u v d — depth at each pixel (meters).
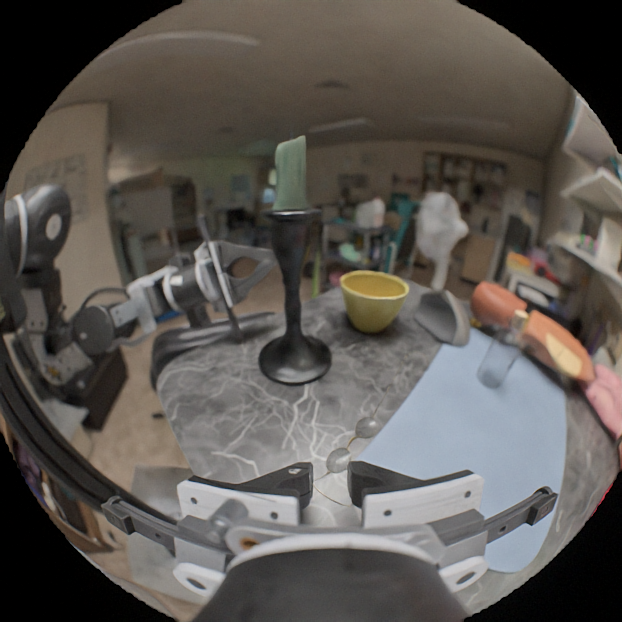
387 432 0.191
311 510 0.131
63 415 0.678
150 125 1.884
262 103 2.054
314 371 0.257
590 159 0.342
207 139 3.363
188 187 5.010
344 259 2.193
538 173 2.050
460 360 0.278
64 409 0.663
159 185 3.931
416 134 2.977
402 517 0.051
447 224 1.113
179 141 3.061
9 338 0.455
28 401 0.079
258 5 0.343
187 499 0.054
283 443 0.183
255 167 6.171
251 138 3.785
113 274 1.638
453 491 0.052
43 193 0.089
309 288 2.809
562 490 0.085
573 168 0.760
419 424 0.196
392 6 0.324
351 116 2.568
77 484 0.110
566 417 0.163
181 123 2.199
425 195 3.660
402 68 1.100
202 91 1.431
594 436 0.113
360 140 3.979
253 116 2.502
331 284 2.578
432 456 0.164
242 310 2.285
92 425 0.843
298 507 0.058
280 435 0.190
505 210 2.405
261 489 0.062
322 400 0.229
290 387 0.243
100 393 0.931
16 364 0.494
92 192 1.163
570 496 0.070
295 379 0.246
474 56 0.579
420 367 0.273
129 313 0.227
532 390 0.214
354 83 1.534
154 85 0.971
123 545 0.356
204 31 0.479
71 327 0.198
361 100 1.957
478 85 0.961
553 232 1.488
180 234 5.162
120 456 0.800
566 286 0.903
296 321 0.250
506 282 1.294
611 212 0.323
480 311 0.323
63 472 0.096
